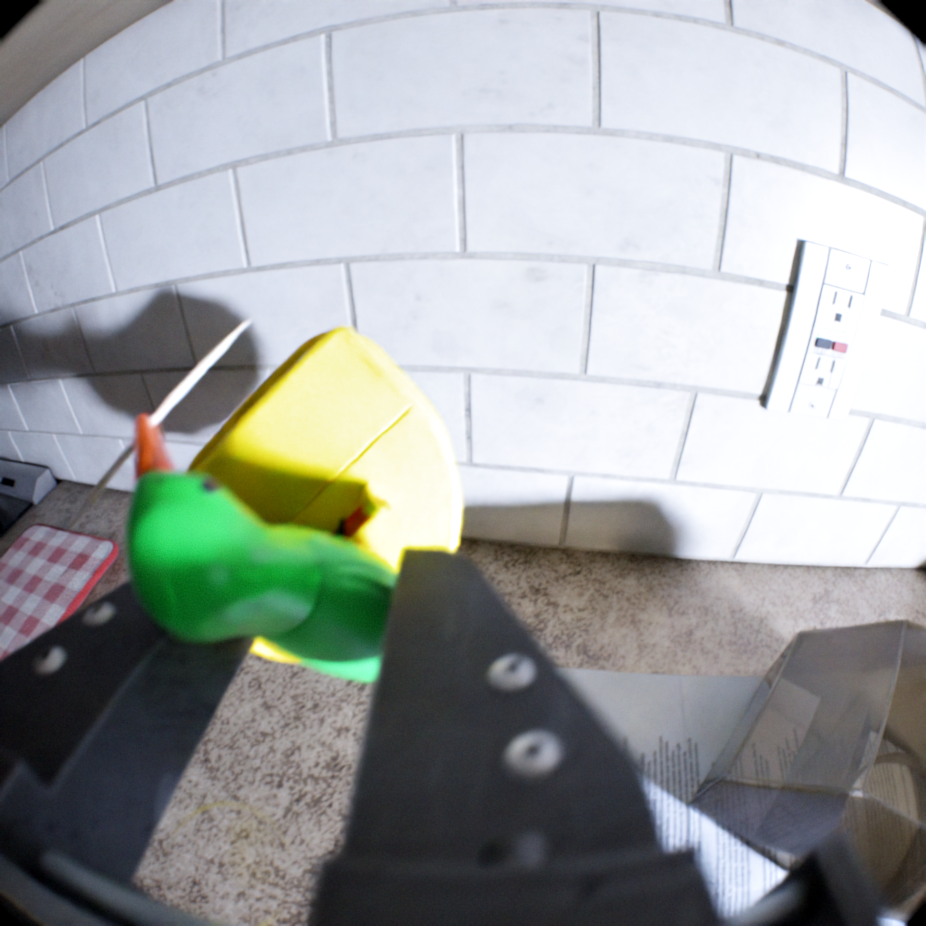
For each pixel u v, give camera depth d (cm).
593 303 25.7
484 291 26.6
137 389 36.5
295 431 12.0
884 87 12.2
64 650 5.7
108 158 23.5
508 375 29.7
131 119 21.6
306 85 20.2
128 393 37.1
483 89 19.4
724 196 20.2
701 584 33.5
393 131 21.6
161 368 34.7
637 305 25.1
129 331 32.8
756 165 18.5
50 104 20.0
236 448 11.9
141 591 6.1
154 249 28.0
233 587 6.4
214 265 28.2
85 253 28.8
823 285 20.7
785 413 26.6
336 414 12.1
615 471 32.2
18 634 27.7
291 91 20.5
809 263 20.3
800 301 21.7
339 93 20.4
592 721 5.3
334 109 21.1
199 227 26.6
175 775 6.1
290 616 8.1
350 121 21.4
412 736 5.1
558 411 30.4
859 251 19.1
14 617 29.1
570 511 35.1
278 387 11.8
